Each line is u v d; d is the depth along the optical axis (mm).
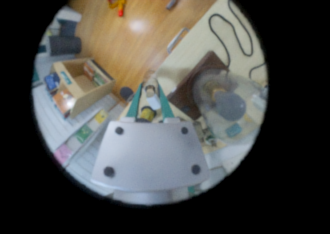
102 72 1288
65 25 1197
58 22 980
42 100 524
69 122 696
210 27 139
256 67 121
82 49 1343
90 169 491
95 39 1153
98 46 1198
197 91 197
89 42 1216
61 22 1061
